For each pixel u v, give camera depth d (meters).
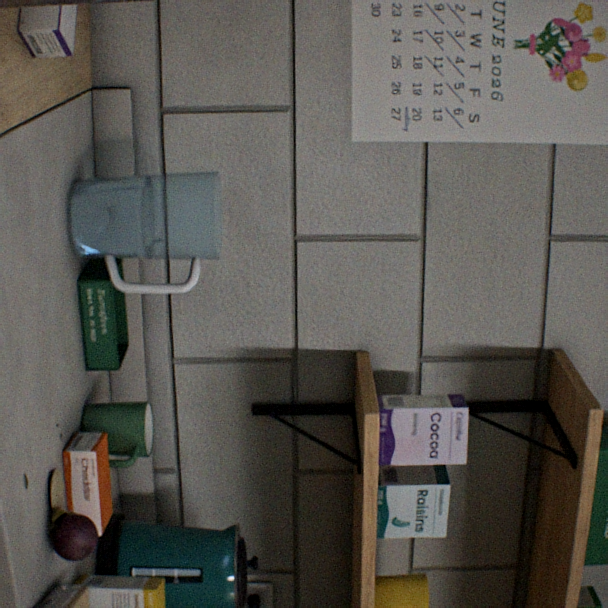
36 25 1.042
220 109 1.460
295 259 1.532
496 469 1.644
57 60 1.227
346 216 1.511
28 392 1.104
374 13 1.412
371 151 1.479
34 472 1.120
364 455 1.368
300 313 1.559
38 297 1.153
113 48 1.432
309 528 1.680
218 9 1.414
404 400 1.481
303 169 1.488
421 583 1.534
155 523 1.518
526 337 1.570
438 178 1.491
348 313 1.559
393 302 1.553
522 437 1.492
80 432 1.331
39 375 1.153
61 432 1.255
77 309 1.357
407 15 1.412
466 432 1.454
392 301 1.552
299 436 1.625
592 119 1.457
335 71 1.442
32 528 1.102
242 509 1.669
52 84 1.206
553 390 1.555
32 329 1.125
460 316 1.560
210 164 1.486
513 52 1.427
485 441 1.628
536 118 1.458
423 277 1.540
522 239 1.520
